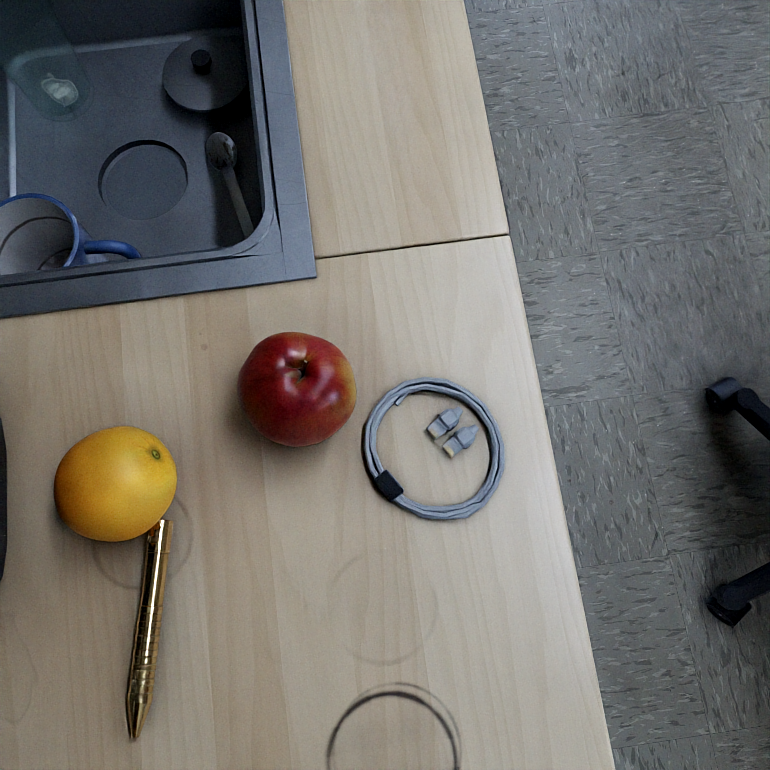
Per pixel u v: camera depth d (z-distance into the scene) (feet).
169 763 1.349
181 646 1.401
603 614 4.271
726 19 5.318
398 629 1.409
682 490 4.454
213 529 1.457
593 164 5.017
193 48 2.227
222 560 1.442
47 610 1.417
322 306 1.577
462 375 1.538
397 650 1.400
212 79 2.199
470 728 1.365
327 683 1.385
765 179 4.990
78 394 1.526
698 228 4.897
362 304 1.578
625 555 4.356
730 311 4.748
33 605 1.419
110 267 1.591
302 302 1.579
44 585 1.429
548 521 1.462
